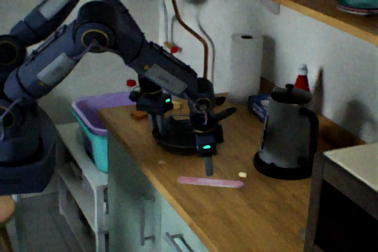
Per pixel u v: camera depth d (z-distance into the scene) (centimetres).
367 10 168.6
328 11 175.5
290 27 228.6
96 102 299.7
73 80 329.4
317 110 220.6
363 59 195.4
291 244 158.6
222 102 237.3
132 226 224.2
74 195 306.6
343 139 206.9
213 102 163.6
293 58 229.5
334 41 207.0
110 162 237.7
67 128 322.5
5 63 198.4
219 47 279.5
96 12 146.9
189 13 302.1
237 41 232.0
